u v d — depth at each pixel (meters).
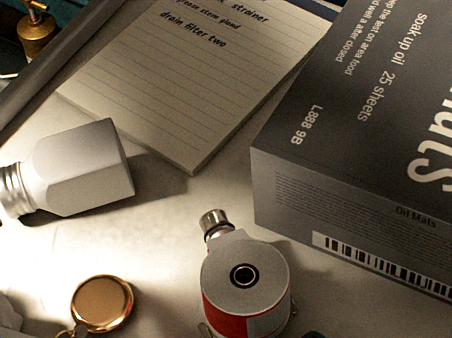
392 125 0.638
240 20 0.828
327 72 0.671
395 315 0.652
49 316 0.668
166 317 0.662
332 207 0.638
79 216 0.720
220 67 0.795
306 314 0.657
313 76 0.670
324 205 0.641
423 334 0.641
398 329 0.645
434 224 0.595
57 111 0.787
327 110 0.649
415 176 0.611
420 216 0.596
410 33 0.690
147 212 0.718
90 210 0.723
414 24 0.695
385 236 0.632
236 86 0.780
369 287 0.666
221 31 0.821
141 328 0.658
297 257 0.685
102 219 0.717
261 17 0.828
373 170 0.616
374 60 0.675
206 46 0.811
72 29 0.814
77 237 0.708
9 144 0.768
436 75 0.663
